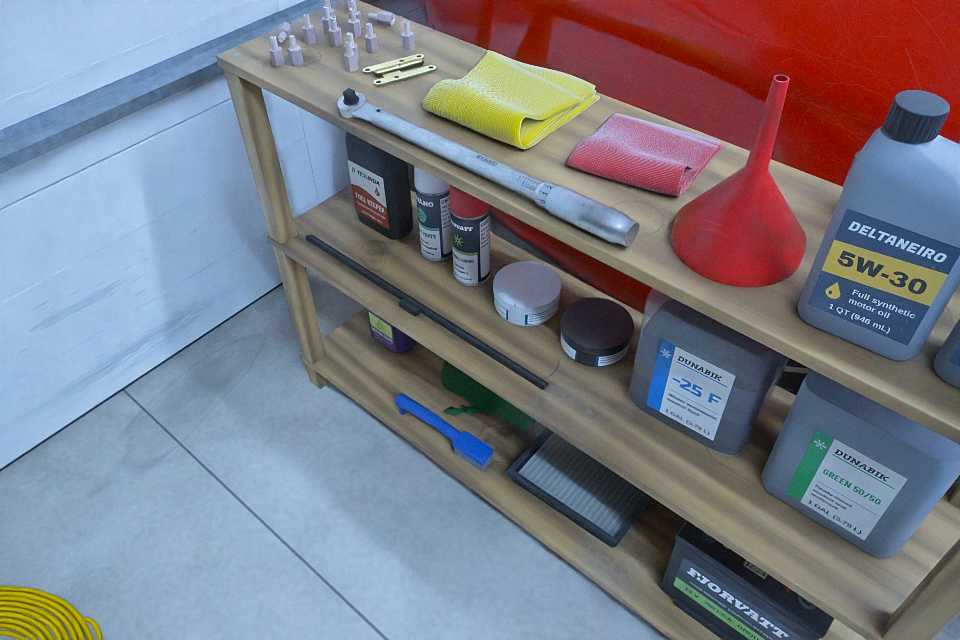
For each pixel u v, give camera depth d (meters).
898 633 0.862
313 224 1.453
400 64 1.118
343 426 1.647
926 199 0.602
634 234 0.825
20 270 1.408
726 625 1.201
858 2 0.945
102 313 1.587
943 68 0.892
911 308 0.665
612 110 1.037
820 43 0.963
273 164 1.308
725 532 0.985
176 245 1.650
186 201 1.617
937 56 0.896
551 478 1.411
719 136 1.094
